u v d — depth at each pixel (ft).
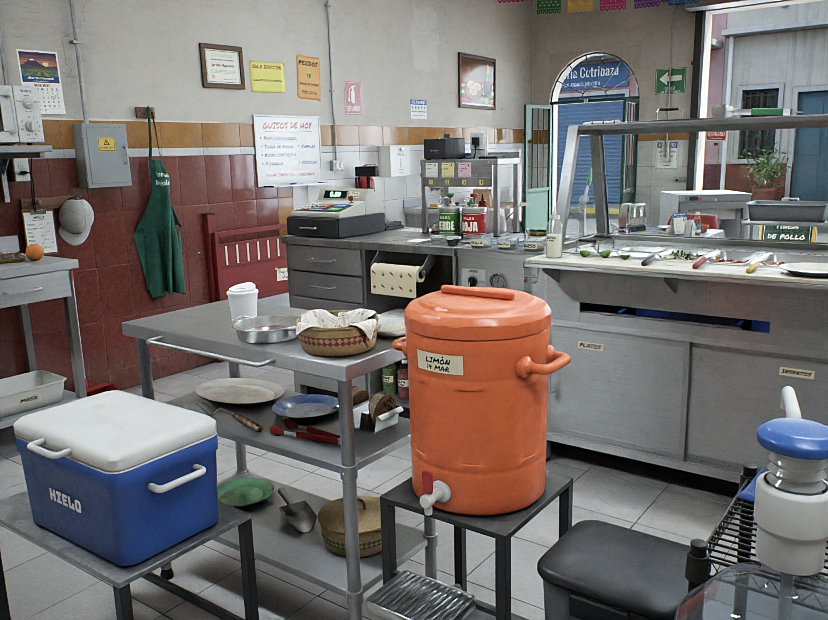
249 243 16.378
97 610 7.432
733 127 9.654
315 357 5.923
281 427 6.928
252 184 16.579
